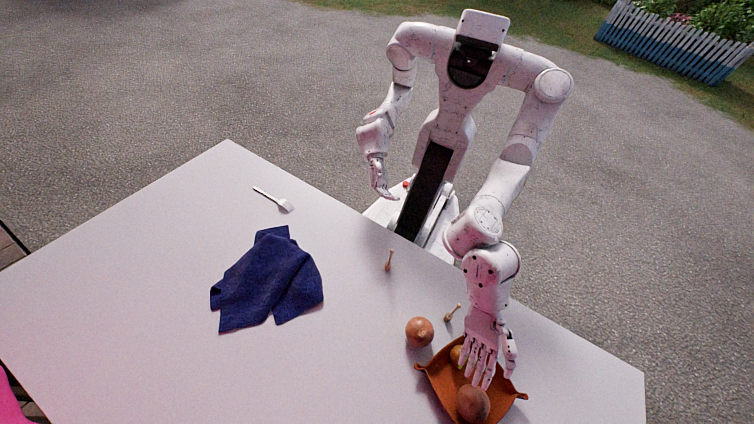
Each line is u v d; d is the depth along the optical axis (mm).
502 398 659
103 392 602
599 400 686
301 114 2608
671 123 3214
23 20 3236
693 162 2751
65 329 669
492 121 2861
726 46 3791
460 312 791
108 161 2011
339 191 2049
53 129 2161
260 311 726
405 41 841
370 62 3440
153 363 643
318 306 762
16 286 718
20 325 665
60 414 573
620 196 2322
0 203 1712
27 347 639
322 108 2705
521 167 720
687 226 2177
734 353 1573
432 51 815
